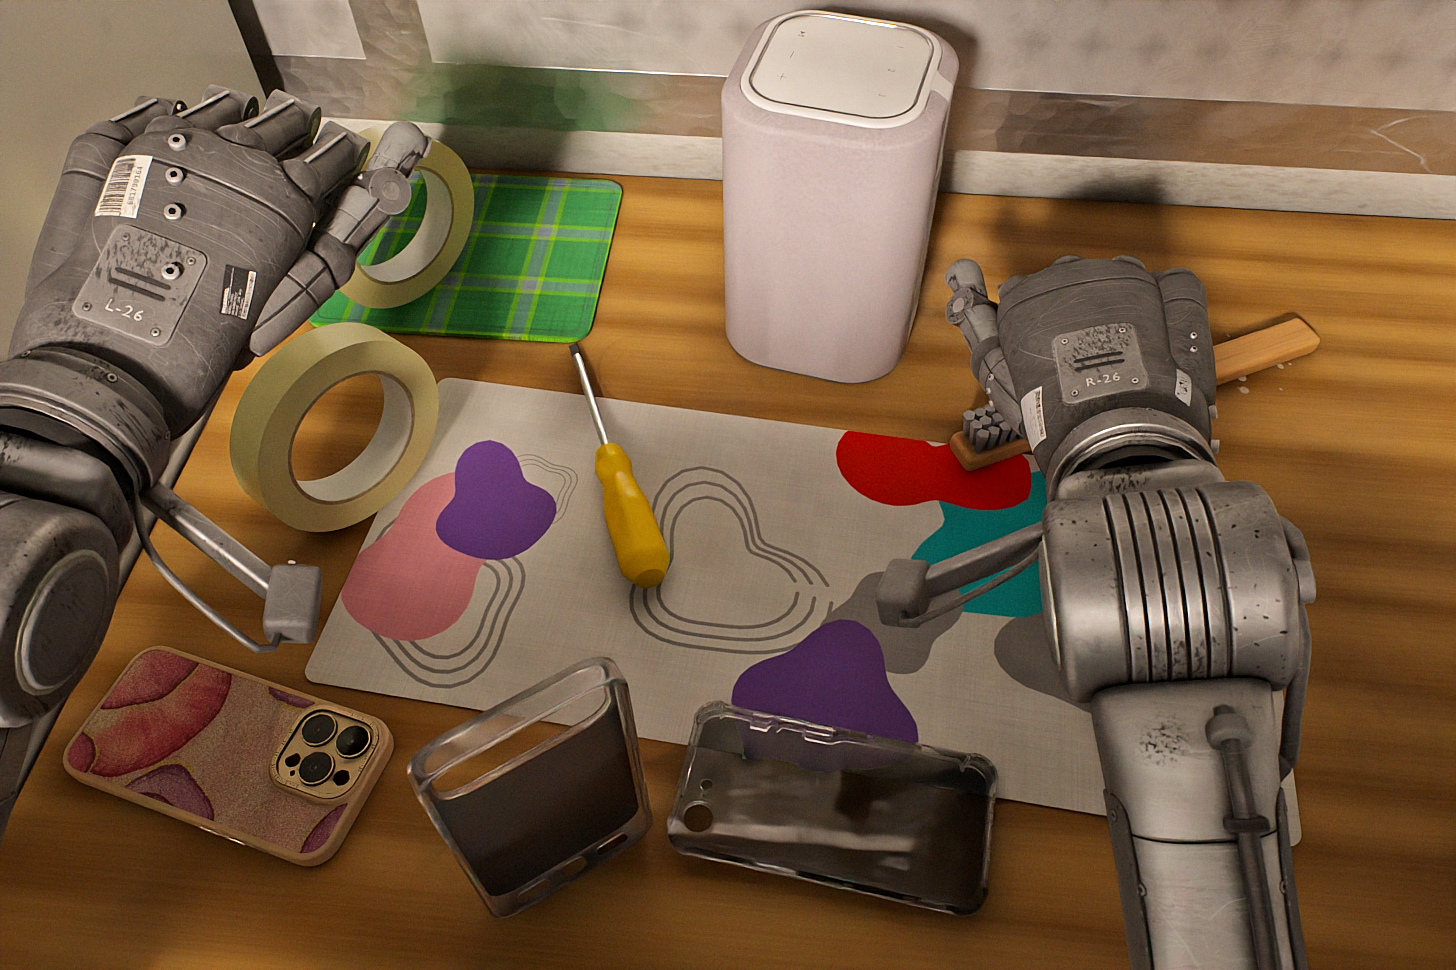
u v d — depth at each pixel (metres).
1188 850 0.336
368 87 0.790
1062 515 0.372
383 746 0.539
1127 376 0.457
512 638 0.586
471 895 0.506
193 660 0.568
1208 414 0.455
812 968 0.486
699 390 0.694
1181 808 0.338
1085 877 0.509
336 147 0.473
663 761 0.545
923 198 0.597
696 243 0.779
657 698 0.564
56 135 0.561
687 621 0.591
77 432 0.375
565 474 0.653
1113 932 0.494
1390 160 0.759
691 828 0.524
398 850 0.519
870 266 0.617
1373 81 0.715
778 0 0.709
